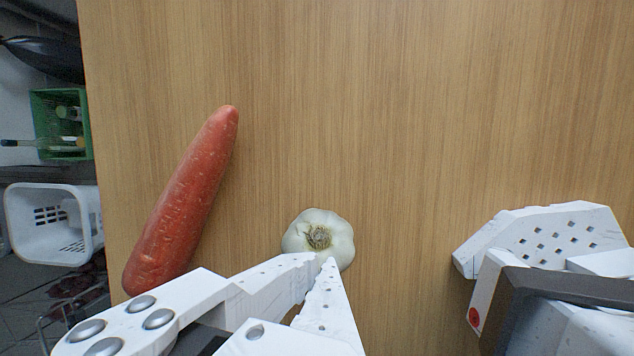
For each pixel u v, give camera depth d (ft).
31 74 3.455
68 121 3.896
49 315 3.082
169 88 0.554
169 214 0.466
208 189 0.491
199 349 0.171
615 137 0.447
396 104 0.492
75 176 4.122
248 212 0.570
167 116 0.565
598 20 0.426
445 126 0.485
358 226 0.538
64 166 4.124
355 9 0.478
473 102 0.472
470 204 0.499
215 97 0.542
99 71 0.573
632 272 0.371
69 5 3.206
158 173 0.589
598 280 0.285
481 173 0.488
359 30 0.482
